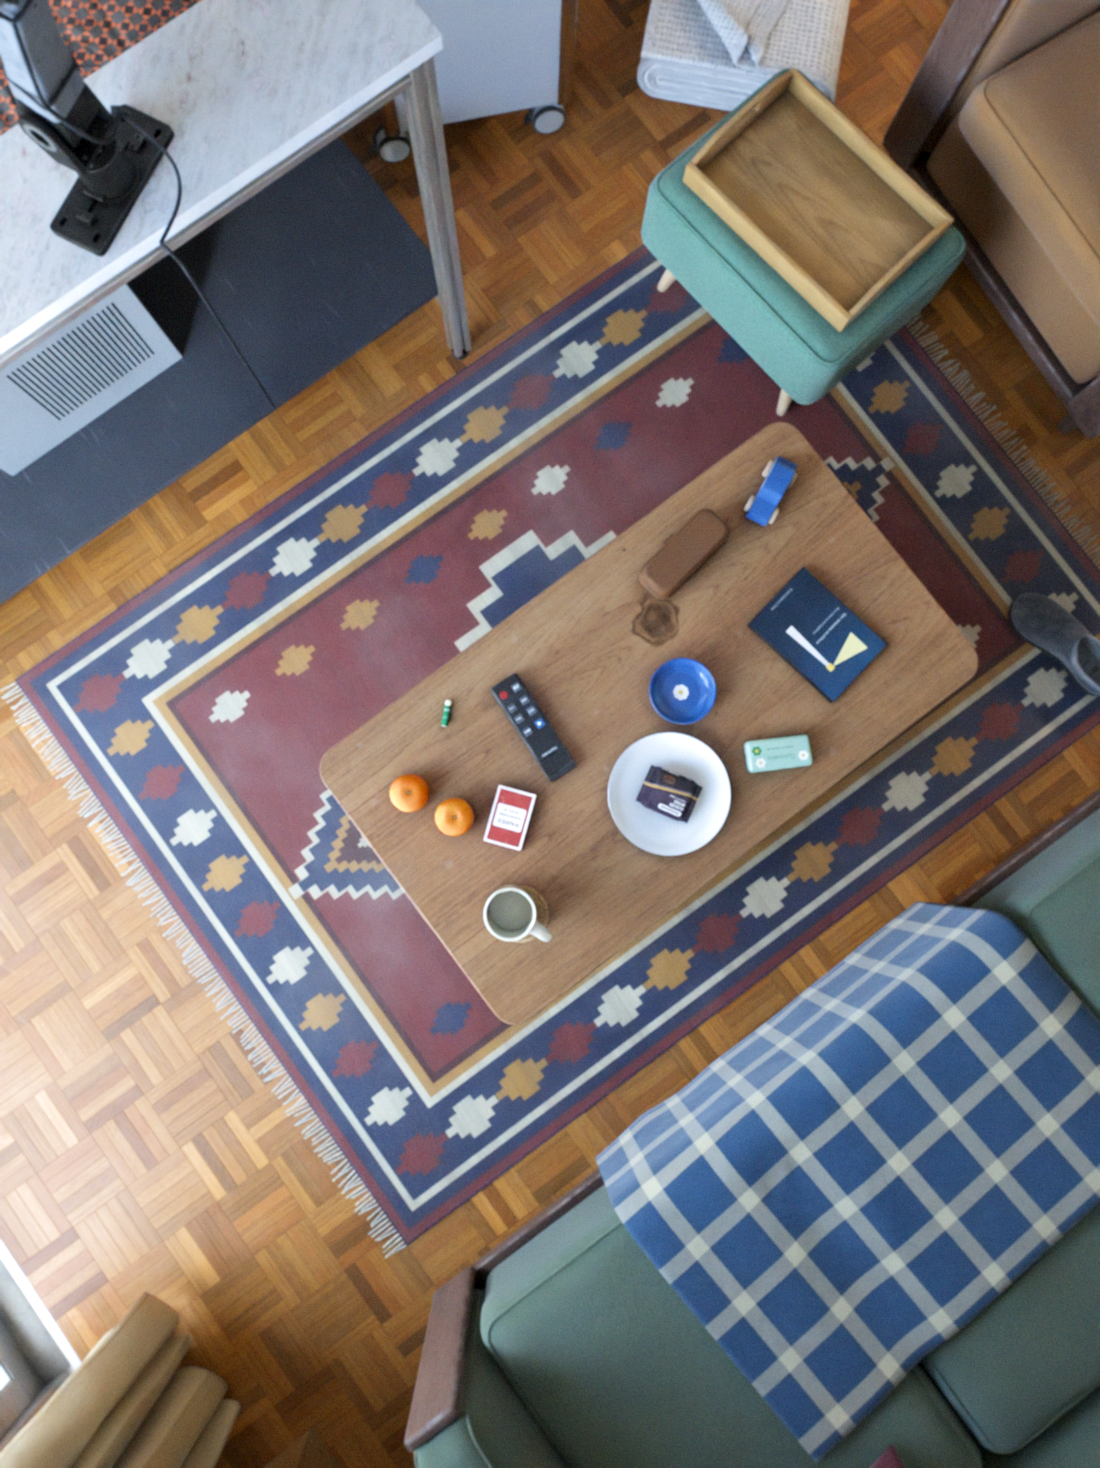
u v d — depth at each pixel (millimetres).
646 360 2053
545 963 1528
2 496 1790
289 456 2036
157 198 1190
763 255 1691
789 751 1535
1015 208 1737
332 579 2008
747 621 1578
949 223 1660
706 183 1665
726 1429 1472
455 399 2043
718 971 1941
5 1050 1927
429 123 1365
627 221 2086
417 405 2041
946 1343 1483
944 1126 1496
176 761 1973
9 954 1943
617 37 2123
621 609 1579
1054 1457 1488
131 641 1994
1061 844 1773
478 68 1878
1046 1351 1476
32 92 1002
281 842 1960
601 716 1563
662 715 1539
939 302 2074
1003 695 1993
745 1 1978
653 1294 1483
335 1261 1894
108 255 1183
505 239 2081
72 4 1211
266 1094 1922
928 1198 1486
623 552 1587
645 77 2058
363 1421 1869
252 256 1833
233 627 1998
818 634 1562
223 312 1823
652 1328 1478
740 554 1588
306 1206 1903
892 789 1975
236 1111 1918
